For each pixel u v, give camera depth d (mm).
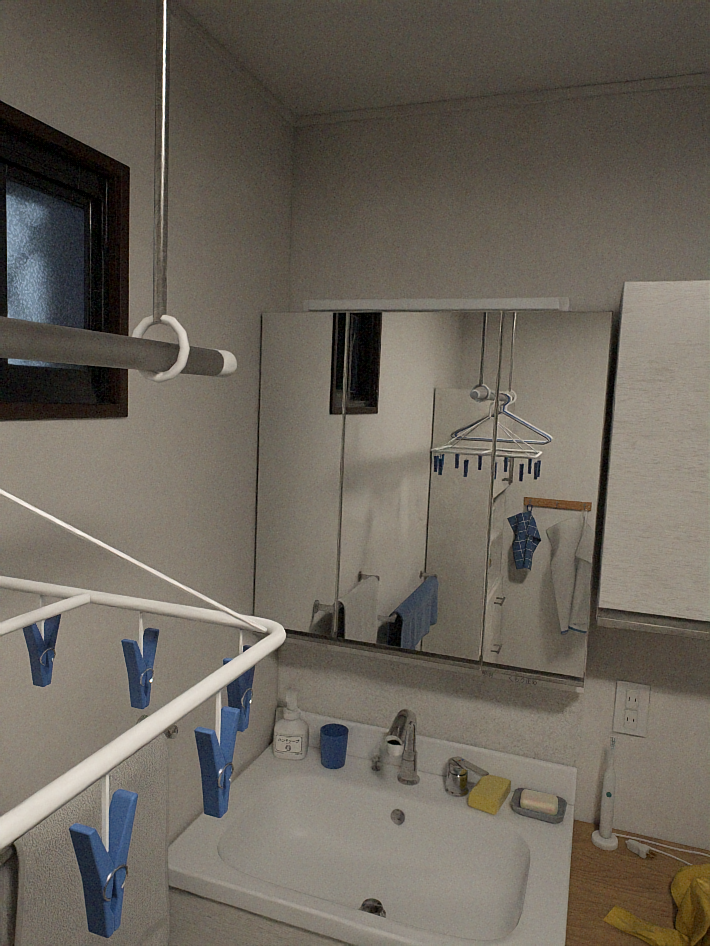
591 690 1542
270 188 1574
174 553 1319
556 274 1493
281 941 1238
